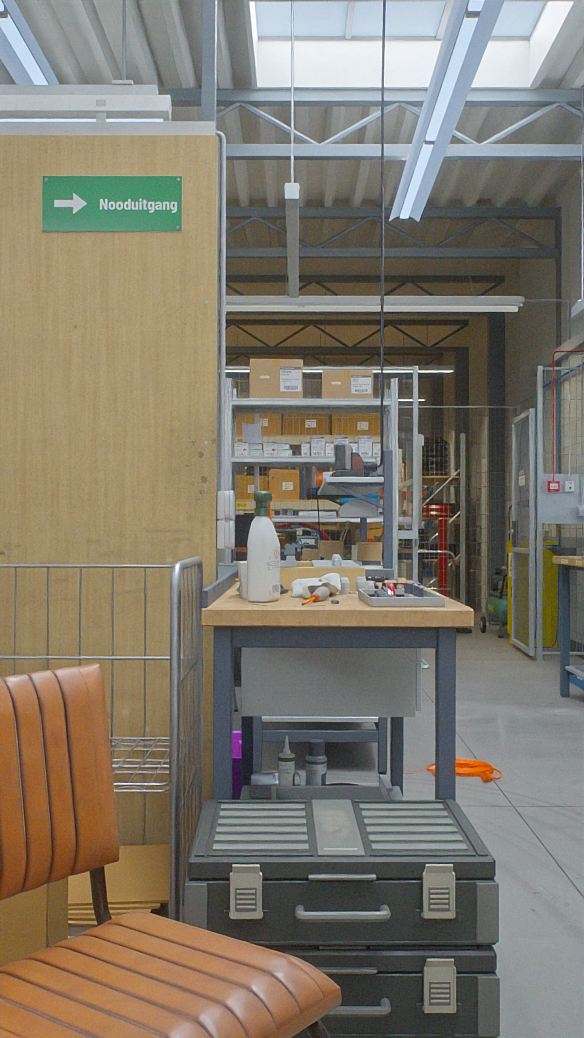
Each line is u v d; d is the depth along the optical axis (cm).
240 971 137.5
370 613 224.5
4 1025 122.5
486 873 181.6
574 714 592.3
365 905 181.3
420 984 181.2
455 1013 180.7
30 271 291.0
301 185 870.4
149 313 290.7
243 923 180.9
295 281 588.7
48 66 501.9
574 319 877.5
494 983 180.8
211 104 294.1
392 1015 181.1
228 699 227.0
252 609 224.7
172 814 227.5
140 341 290.6
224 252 295.1
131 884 249.1
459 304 877.0
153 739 280.3
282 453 769.0
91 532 290.2
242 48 640.1
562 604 653.2
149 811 289.3
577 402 867.3
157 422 290.3
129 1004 127.9
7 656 282.5
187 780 255.1
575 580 871.7
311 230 1031.1
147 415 290.4
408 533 826.7
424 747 501.9
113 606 282.6
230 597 259.7
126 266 290.8
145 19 604.0
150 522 290.1
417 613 224.4
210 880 181.5
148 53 639.6
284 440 1009.2
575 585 871.6
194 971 137.8
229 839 191.0
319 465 822.7
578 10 575.3
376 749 497.0
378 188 903.1
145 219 290.5
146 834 289.2
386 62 673.9
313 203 945.3
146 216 290.5
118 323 290.7
